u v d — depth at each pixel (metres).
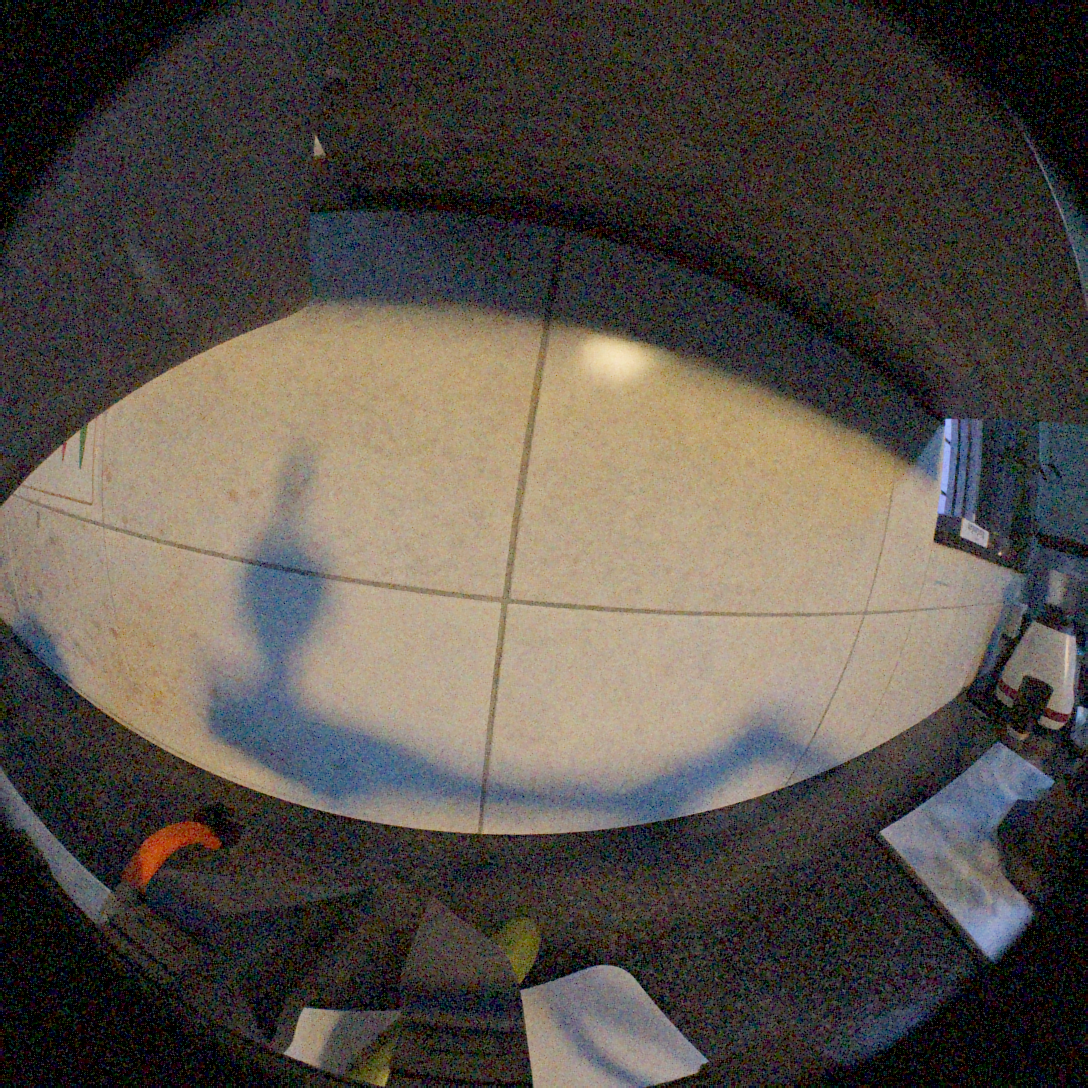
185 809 0.121
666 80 0.053
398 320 0.147
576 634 0.188
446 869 0.170
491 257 0.148
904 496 0.222
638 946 0.119
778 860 0.175
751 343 0.176
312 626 0.164
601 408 0.170
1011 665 0.291
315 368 0.144
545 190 0.129
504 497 0.170
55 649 0.114
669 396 0.174
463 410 0.160
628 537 0.183
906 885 0.095
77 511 0.115
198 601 0.149
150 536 0.137
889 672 0.263
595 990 0.086
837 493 0.204
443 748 0.188
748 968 0.085
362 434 0.154
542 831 0.214
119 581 0.133
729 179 0.095
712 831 0.220
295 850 0.143
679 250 0.161
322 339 0.142
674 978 0.091
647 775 0.218
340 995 0.053
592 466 0.174
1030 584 0.476
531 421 0.168
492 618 0.179
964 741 0.245
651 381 0.171
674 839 0.214
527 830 0.212
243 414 0.140
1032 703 0.174
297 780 0.177
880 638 0.245
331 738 0.176
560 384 0.165
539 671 0.188
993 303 0.067
